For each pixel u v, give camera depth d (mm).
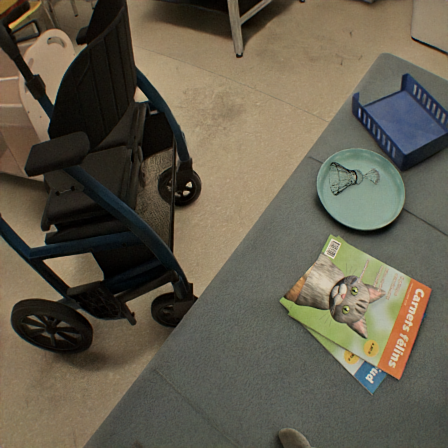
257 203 1595
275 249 940
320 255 901
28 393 1261
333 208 973
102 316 1169
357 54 2092
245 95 1988
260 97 1963
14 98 1494
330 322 810
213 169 1731
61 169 759
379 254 890
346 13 2383
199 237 1545
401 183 959
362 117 1105
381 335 773
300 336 814
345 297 835
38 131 1470
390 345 758
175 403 770
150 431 741
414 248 882
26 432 1175
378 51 2094
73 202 981
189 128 1906
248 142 1793
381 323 788
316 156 1084
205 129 1884
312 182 1035
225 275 924
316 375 762
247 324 847
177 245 1539
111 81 817
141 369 1280
